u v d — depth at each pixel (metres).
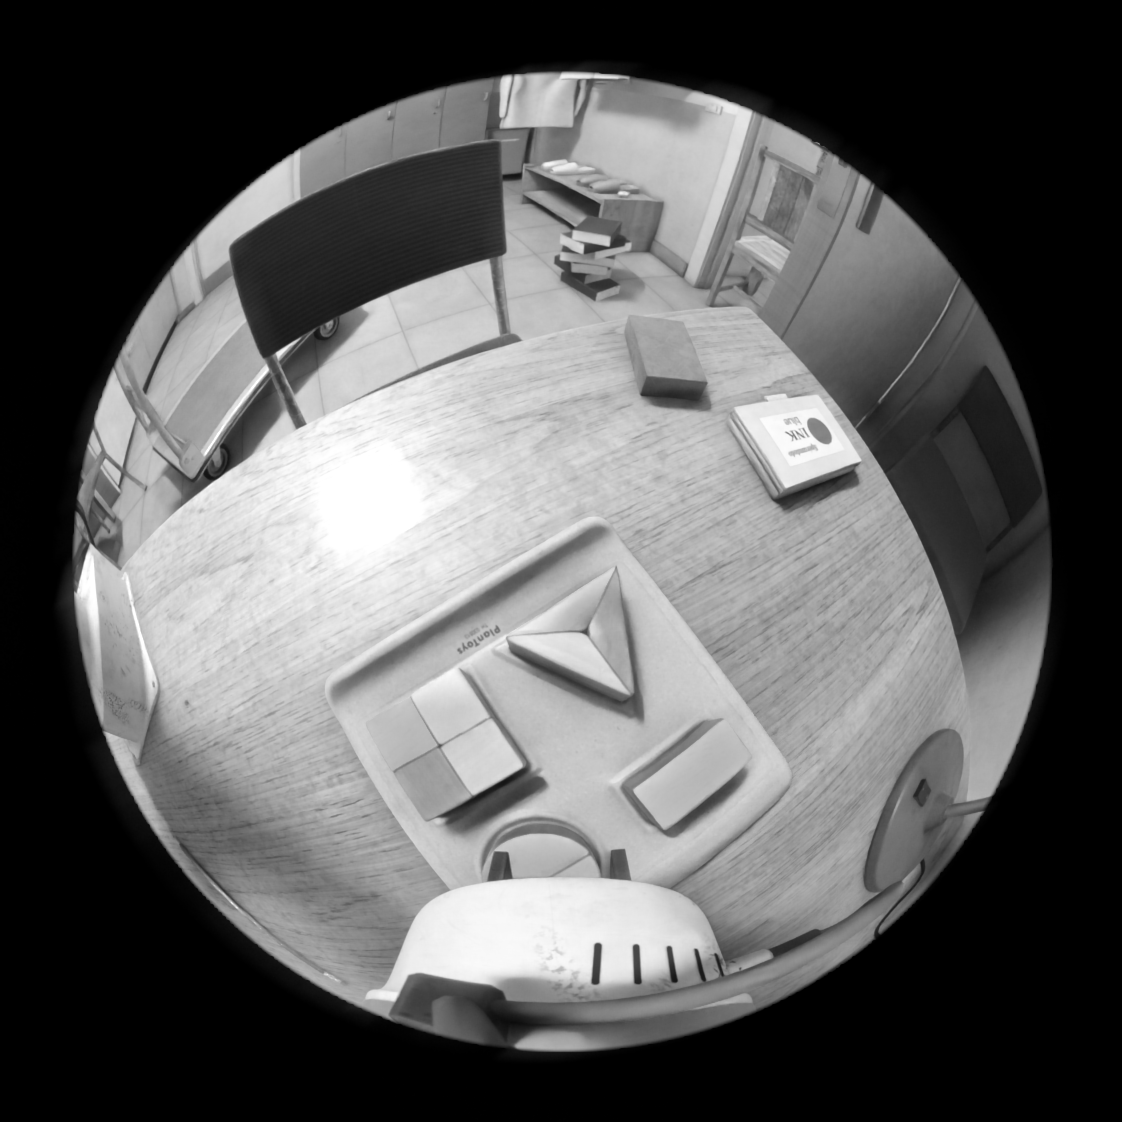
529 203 1.777
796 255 0.302
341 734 0.185
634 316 0.279
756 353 0.311
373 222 0.353
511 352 0.280
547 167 1.401
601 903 0.064
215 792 0.153
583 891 0.069
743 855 0.178
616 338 0.295
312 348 1.223
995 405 0.440
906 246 0.227
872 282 0.333
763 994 0.110
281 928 0.115
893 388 0.903
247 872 0.133
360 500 0.230
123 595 0.164
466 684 0.169
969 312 0.357
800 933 0.146
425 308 1.316
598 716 0.190
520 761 0.158
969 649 0.566
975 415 0.551
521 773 0.176
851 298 0.365
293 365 1.190
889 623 0.235
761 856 0.177
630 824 0.169
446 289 1.367
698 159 0.925
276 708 0.184
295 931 0.119
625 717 0.190
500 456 0.248
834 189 0.166
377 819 0.171
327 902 0.142
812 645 0.225
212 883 0.103
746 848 0.179
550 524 0.235
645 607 0.212
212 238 0.947
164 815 0.118
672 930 0.056
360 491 0.232
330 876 0.151
